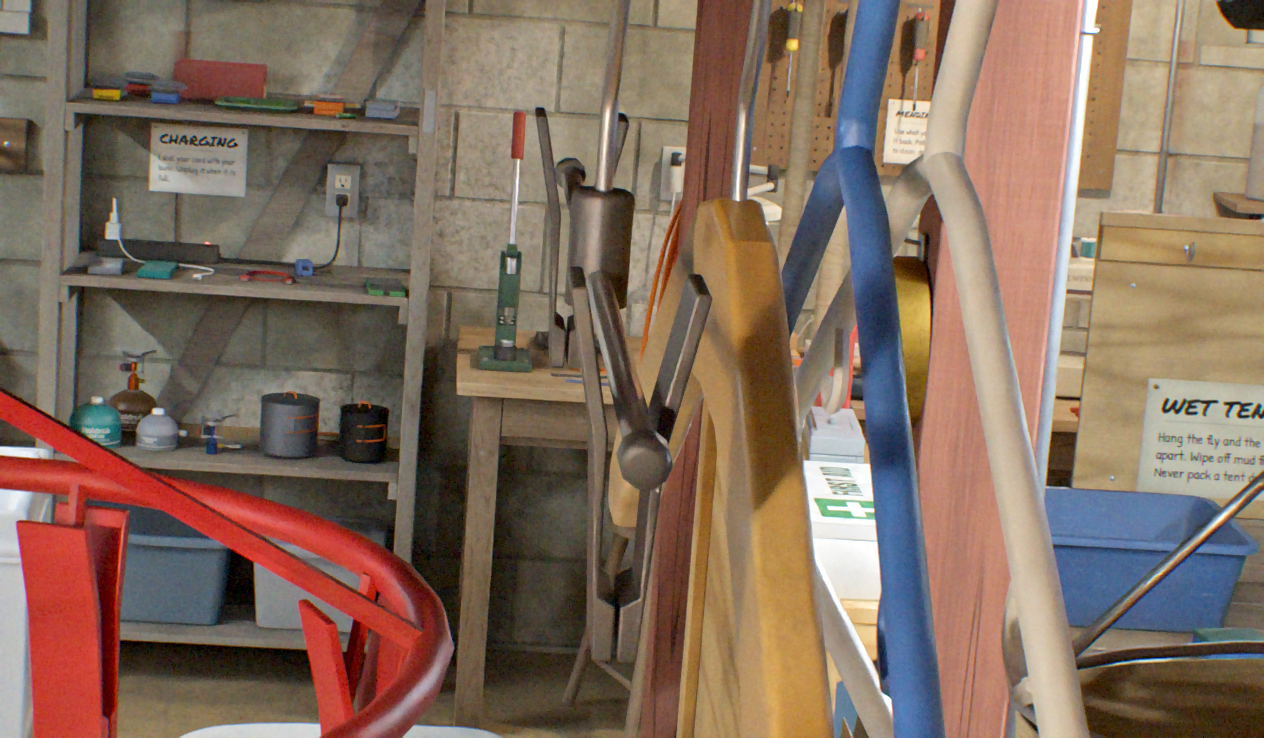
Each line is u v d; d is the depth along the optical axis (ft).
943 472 6.885
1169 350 14.064
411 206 20.532
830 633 2.371
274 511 2.441
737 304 1.906
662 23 20.351
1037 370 6.845
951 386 6.842
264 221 20.432
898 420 1.777
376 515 20.998
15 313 20.549
